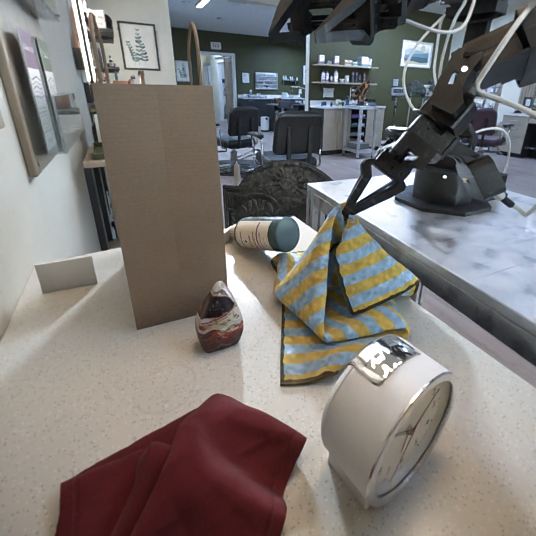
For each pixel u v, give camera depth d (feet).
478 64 1.071
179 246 1.226
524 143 19.218
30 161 1.842
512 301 1.289
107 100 0.974
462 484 0.772
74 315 1.323
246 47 32.416
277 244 1.605
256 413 0.842
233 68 32.414
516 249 1.723
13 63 1.770
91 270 1.509
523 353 1.229
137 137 1.048
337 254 1.241
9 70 1.687
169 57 15.271
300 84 36.441
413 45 21.903
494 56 0.968
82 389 1.000
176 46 29.476
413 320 1.326
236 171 12.620
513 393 1.009
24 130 1.788
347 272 1.243
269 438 0.807
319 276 1.183
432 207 2.250
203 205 1.204
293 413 0.936
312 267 1.207
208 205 1.210
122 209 1.088
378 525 0.697
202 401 0.968
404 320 1.213
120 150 1.033
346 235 1.239
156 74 15.233
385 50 20.980
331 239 1.340
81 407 0.944
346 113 18.686
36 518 0.700
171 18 25.275
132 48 14.448
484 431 0.894
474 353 1.163
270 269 1.687
